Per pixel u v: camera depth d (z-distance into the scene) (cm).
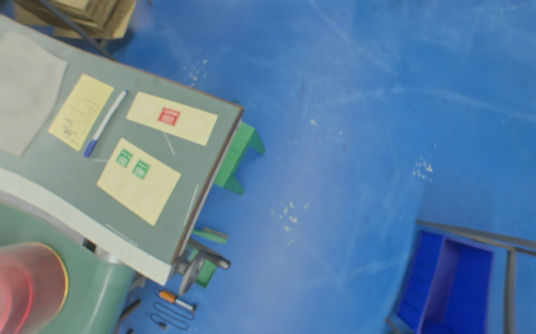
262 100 110.5
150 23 116.9
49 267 24.9
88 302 26.6
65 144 29.3
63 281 26.1
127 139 29.7
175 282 96.9
